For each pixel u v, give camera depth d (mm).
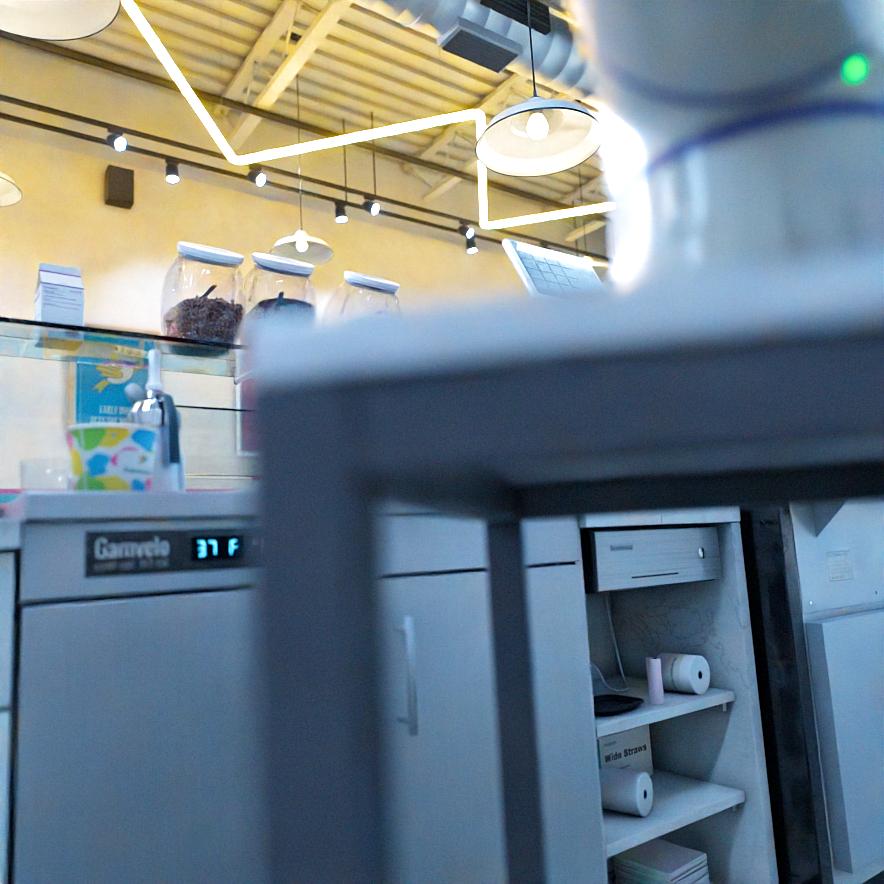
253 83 4886
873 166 309
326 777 182
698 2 259
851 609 1549
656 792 1440
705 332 177
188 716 841
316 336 197
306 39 3911
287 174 4847
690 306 177
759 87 303
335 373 196
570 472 508
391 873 196
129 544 831
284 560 191
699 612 1520
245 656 889
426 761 1010
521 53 3514
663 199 346
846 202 306
